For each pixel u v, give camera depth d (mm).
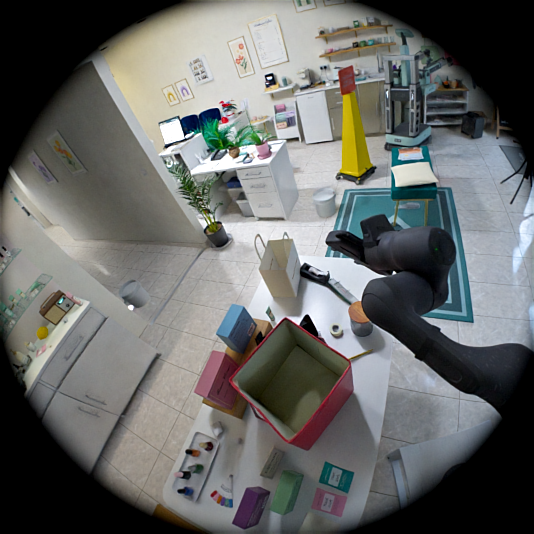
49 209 4051
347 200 2852
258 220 3135
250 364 794
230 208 3565
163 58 4254
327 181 3273
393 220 2410
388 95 2808
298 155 4108
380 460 1211
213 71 4216
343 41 3217
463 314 1591
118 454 1617
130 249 3675
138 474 1485
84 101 1904
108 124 2043
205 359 1995
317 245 2503
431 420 1258
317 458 750
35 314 1466
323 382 872
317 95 3570
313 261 1353
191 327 2270
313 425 650
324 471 715
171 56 4185
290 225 2864
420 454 784
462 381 322
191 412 1719
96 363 1599
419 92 2532
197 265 2882
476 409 1200
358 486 660
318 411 621
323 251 2420
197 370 1946
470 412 1203
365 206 2683
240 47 3739
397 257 465
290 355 962
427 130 2992
